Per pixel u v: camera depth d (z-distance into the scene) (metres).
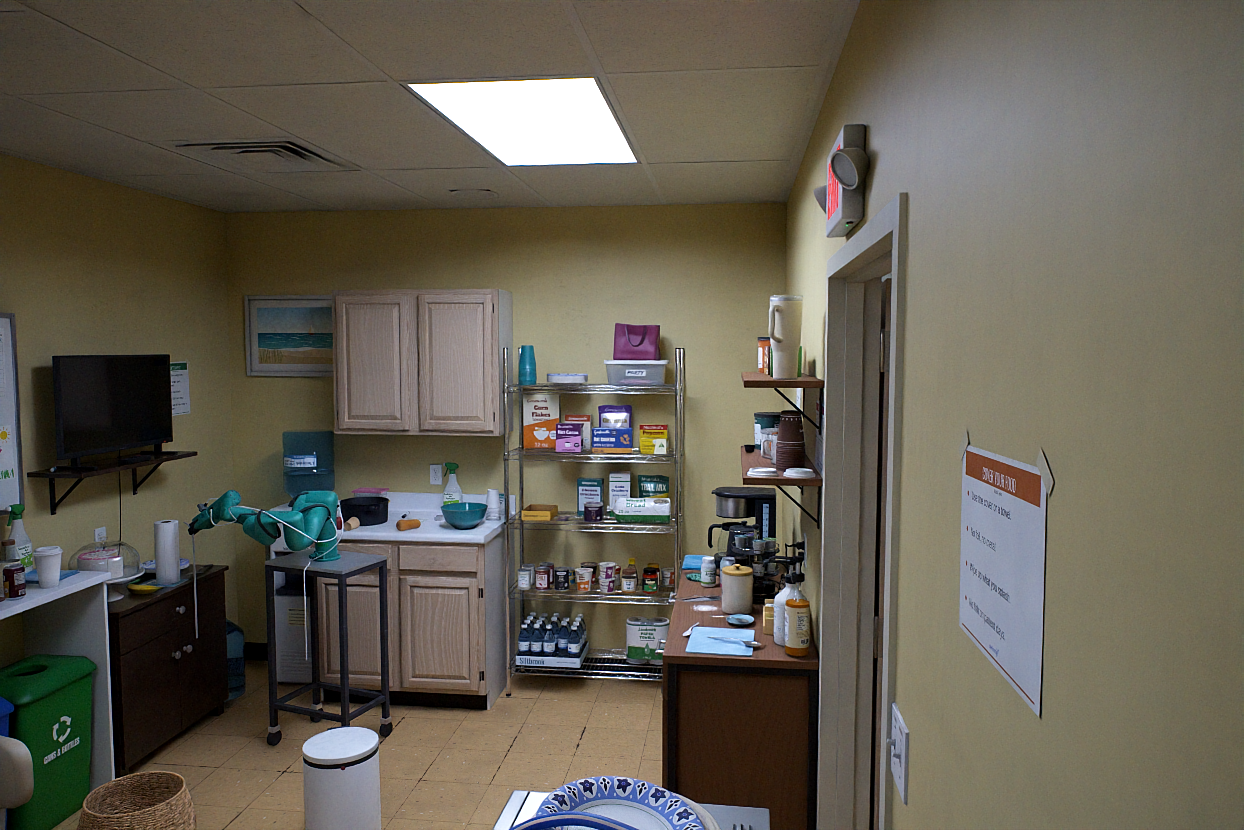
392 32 2.150
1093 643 0.658
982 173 0.966
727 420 4.759
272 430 5.080
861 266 2.099
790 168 3.763
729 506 3.699
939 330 1.161
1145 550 0.577
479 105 2.807
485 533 4.381
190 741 4.117
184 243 4.652
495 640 4.574
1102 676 0.641
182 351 4.644
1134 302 0.596
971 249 1.008
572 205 4.753
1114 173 0.630
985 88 0.958
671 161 3.642
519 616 4.982
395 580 4.410
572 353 4.835
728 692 2.708
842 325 2.439
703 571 3.450
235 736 4.170
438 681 4.400
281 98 2.723
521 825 1.070
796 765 2.699
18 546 3.469
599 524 4.887
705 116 2.930
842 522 2.463
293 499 4.875
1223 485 0.486
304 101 2.756
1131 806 0.593
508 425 4.793
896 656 1.439
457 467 4.871
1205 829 0.500
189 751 4.015
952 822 1.067
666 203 4.696
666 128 3.092
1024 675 0.808
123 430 3.996
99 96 2.702
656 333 4.511
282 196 4.499
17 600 3.158
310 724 4.304
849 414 2.438
